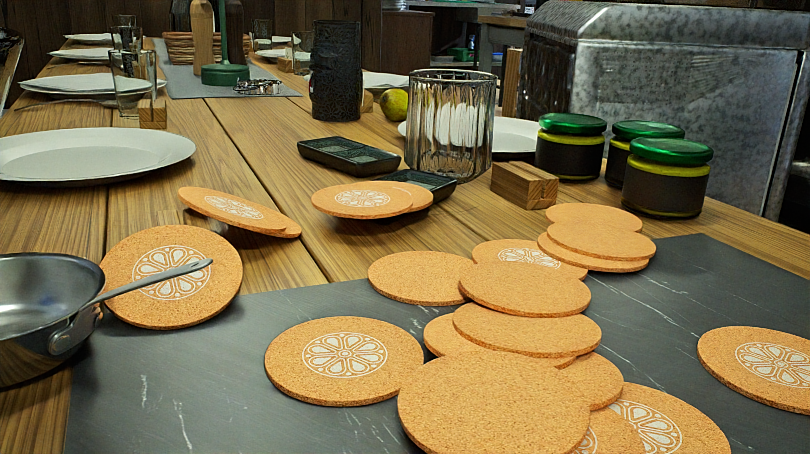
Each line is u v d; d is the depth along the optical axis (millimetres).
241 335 434
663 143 715
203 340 426
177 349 415
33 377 372
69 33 3383
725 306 504
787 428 362
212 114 1166
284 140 991
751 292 531
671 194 680
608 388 367
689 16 1612
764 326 475
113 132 912
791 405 375
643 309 494
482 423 324
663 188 680
